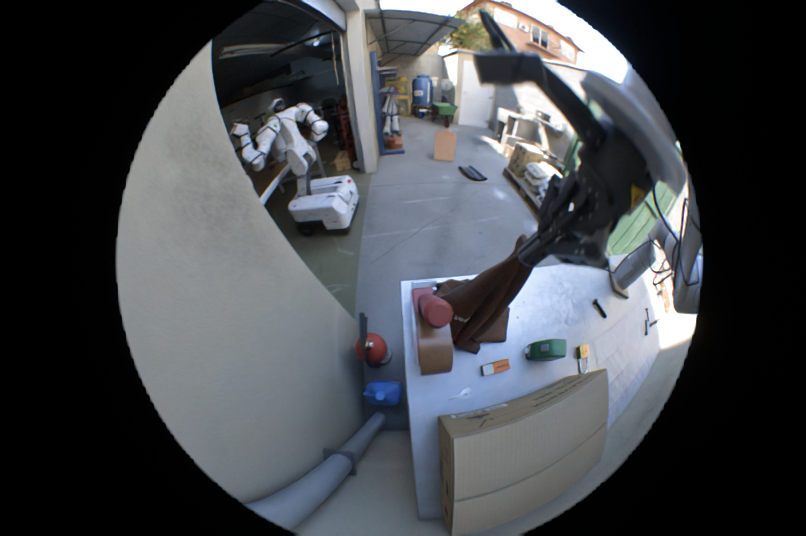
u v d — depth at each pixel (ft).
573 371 0.828
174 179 0.225
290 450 0.636
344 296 4.261
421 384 0.936
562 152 6.444
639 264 0.790
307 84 11.352
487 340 1.028
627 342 0.769
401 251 5.027
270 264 1.099
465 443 0.442
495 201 6.387
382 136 7.981
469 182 7.140
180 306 0.304
